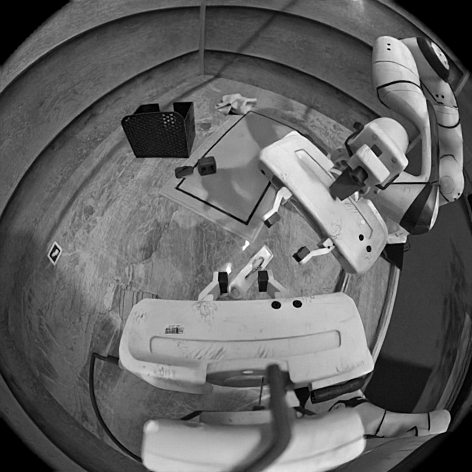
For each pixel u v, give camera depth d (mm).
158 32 353
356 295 463
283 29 394
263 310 138
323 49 415
